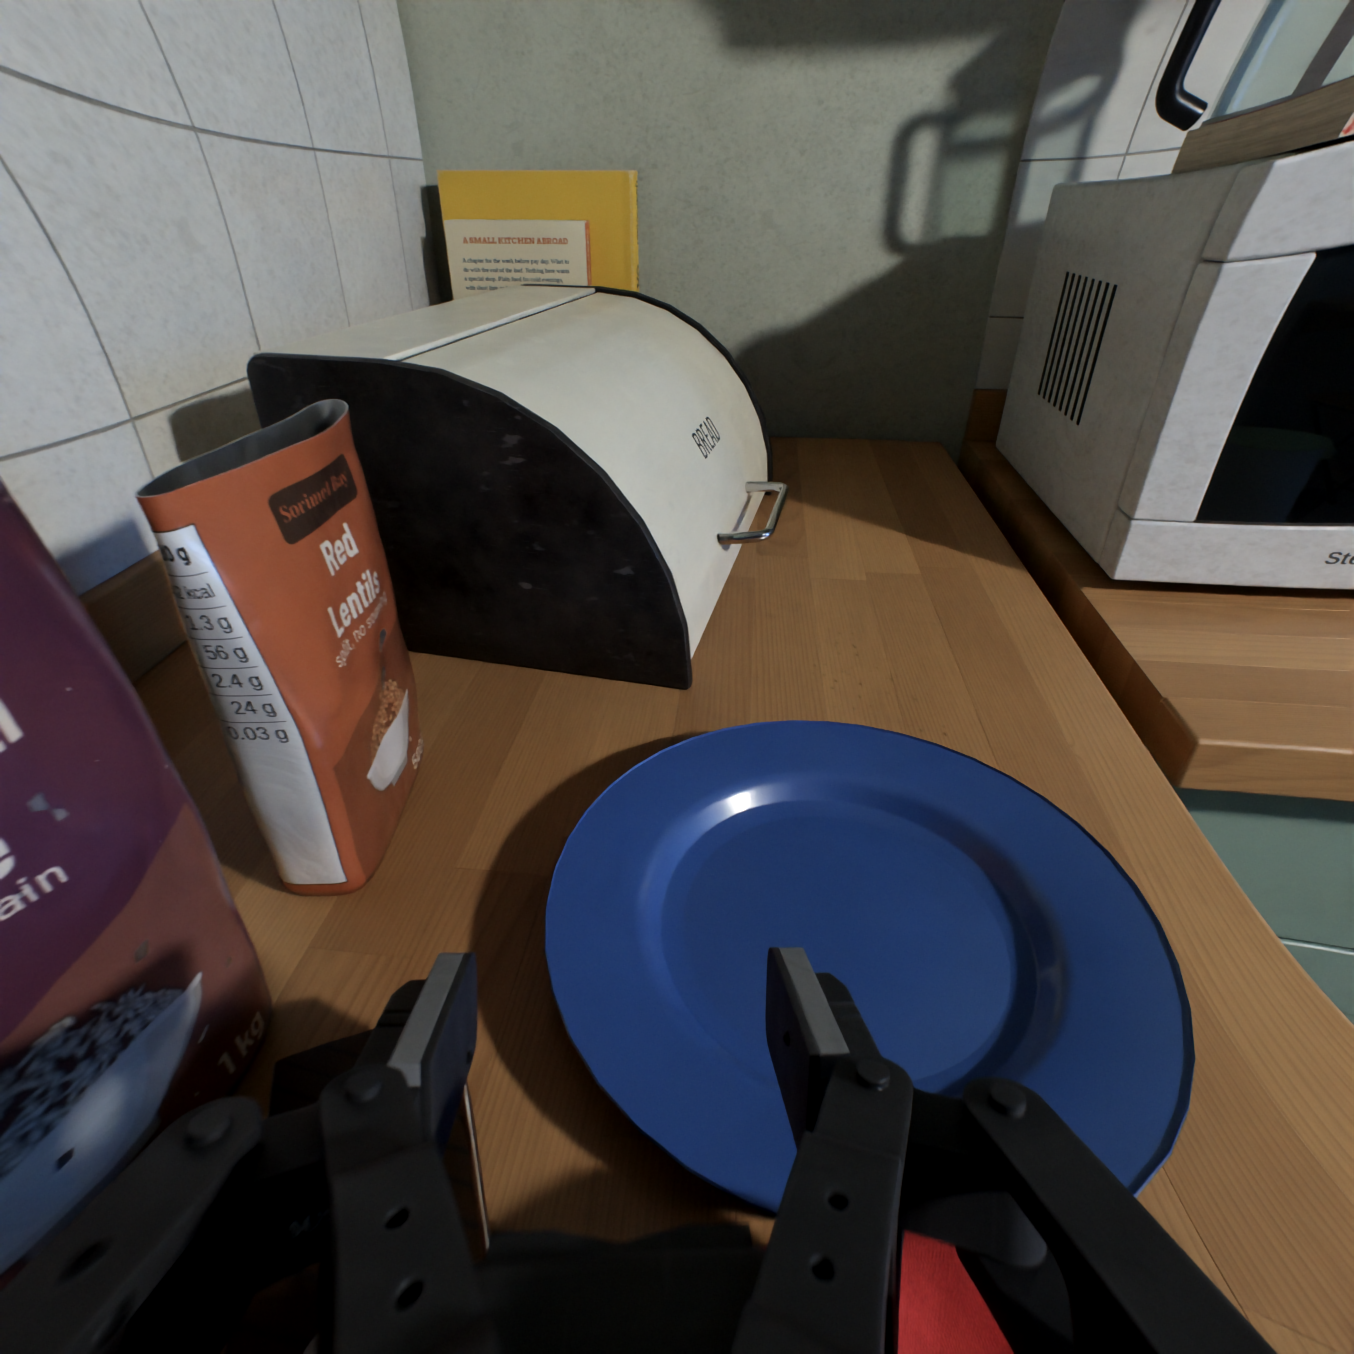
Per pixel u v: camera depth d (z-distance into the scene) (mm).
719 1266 87
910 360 924
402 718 373
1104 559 593
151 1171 100
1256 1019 291
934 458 889
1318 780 441
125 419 475
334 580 305
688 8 777
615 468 442
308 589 289
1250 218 460
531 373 464
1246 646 526
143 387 488
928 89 789
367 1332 75
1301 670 500
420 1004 136
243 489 260
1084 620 589
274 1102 220
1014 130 799
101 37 477
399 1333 75
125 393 474
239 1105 110
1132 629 546
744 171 842
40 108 439
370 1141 103
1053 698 472
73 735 194
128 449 479
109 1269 90
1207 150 546
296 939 318
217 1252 103
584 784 401
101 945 201
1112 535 582
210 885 242
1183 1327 86
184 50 528
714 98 811
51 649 190
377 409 428
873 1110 110
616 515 425
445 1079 131
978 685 483
